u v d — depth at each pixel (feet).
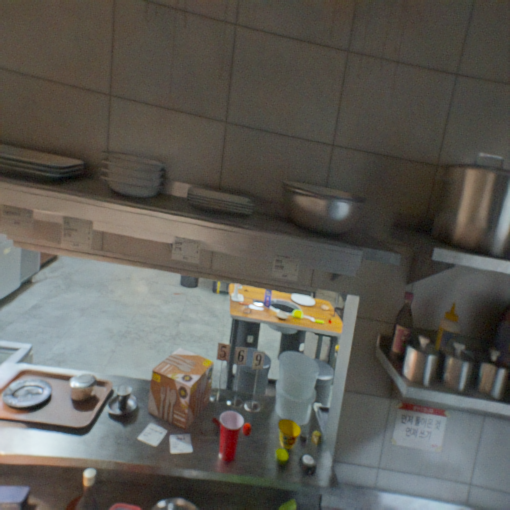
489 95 4.590
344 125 4.535
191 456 4.868
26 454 4.515
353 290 4.891
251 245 3.603
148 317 16.822
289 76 4.402
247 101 4.417
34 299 16.511
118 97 4.324
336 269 3.774
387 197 4.715
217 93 4.381
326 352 16.994
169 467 4.667
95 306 16.901
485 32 4.469
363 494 5.315
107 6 4.169
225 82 4.367
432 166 4.687
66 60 4.232
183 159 4.479
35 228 4.508
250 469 4.855
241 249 3.677
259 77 4.382
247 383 11.448
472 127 4.639
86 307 16.665
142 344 14.665
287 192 3.988
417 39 4.430
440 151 4.662
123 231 3.576
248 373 11.399
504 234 3.928
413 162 4.663
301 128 4.507
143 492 4.974
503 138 4.686
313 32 4.342
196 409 5.482
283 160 4.555
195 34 4.266
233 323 13.101
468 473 5.440
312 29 4.336
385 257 3.801
